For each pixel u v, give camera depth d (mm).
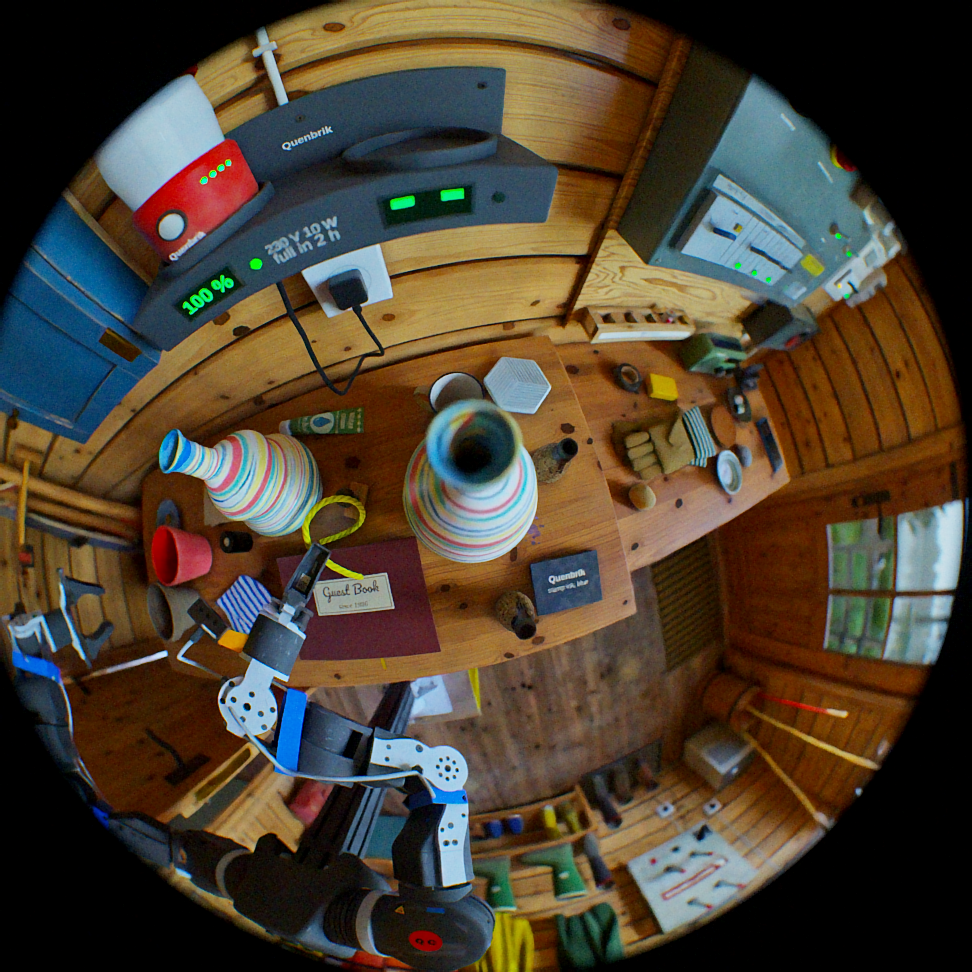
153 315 89
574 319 424
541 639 366
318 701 1074
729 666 1034
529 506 231
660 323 391
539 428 420
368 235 126
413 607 350
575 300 378
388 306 328
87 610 283
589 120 92
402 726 468
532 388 421
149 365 142
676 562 1202
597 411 490
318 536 390
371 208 107
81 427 115
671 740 997
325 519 395
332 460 410
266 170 88
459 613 373
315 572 274
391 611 348
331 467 408
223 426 433
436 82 55
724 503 461
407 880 72
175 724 249
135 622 516
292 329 302
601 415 489
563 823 823
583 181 171
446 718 673
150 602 270
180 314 106
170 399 286
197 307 110
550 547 390
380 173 90
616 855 424
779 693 577
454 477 134
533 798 954
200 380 295
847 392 315
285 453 299
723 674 976
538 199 119
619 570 383
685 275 303
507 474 131
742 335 471
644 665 1115
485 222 136
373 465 409
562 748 1033
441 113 87
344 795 219
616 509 459
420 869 83
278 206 88
